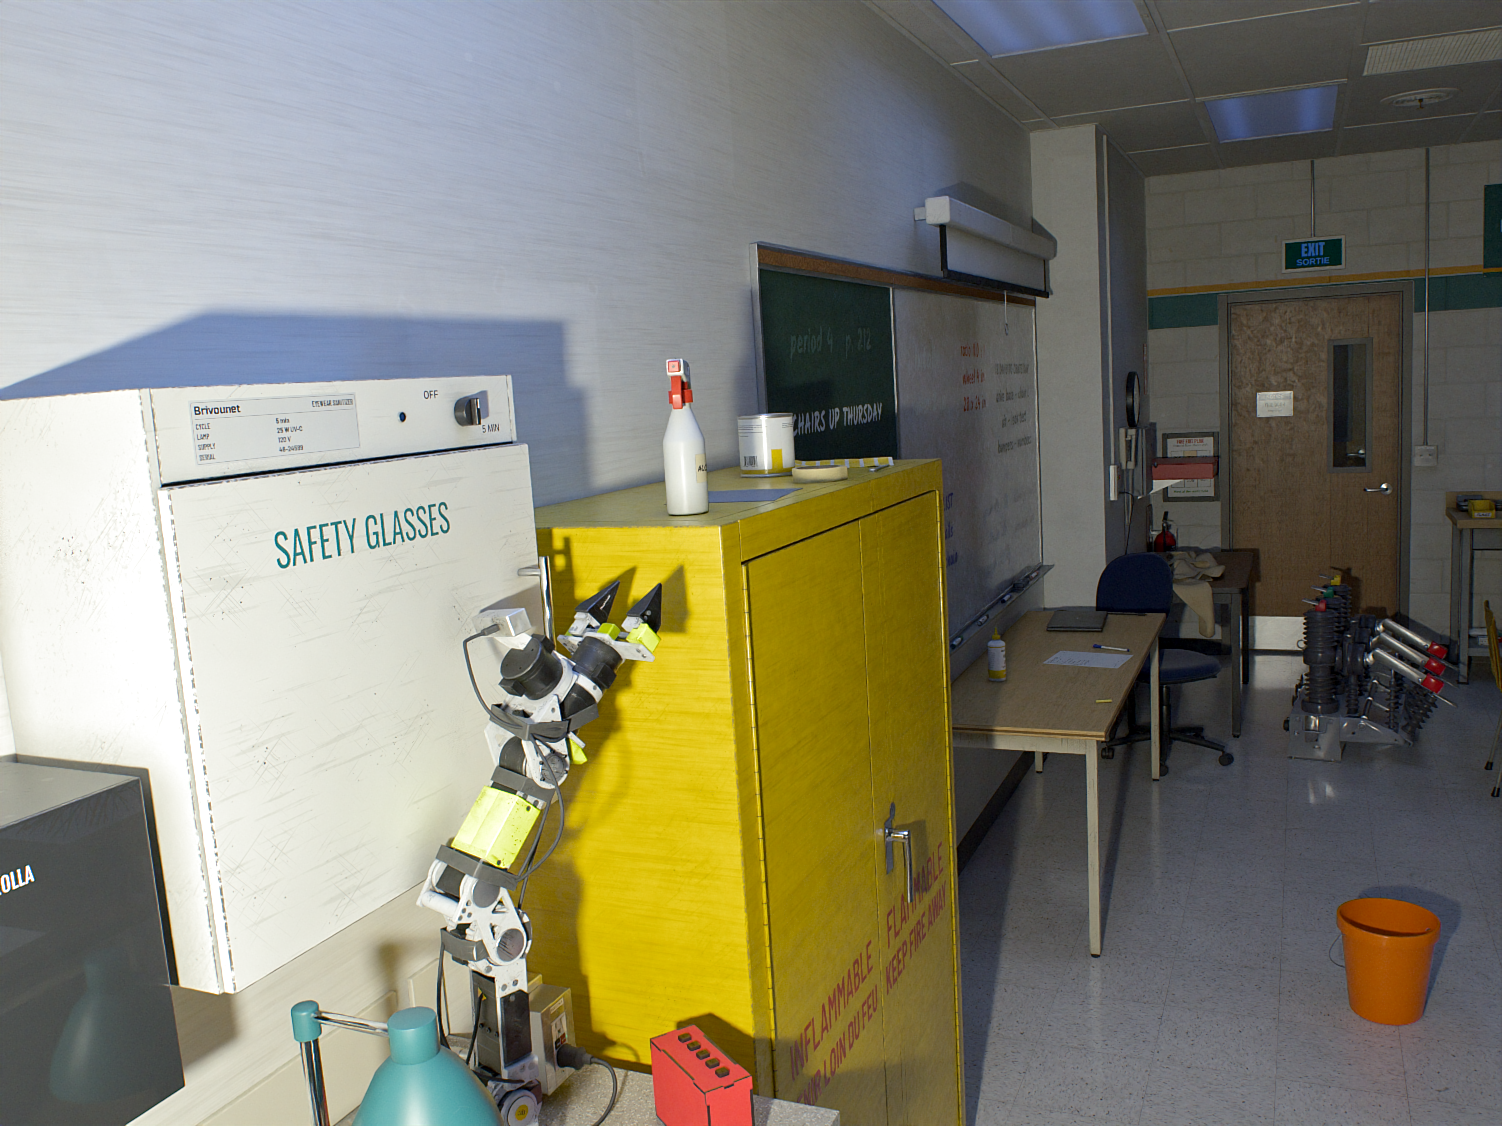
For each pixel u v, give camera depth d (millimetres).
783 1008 1811
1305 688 5625
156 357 1360
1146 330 7442
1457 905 4012
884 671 2243
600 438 2230
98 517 1103
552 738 1378
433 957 1801
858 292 3476
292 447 1222
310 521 1221
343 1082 1610
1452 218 6745
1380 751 5602
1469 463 6898
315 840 1227
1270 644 7581
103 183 1296
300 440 1231
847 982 2064
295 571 1203
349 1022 1145
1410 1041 3242
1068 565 5956
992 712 3968
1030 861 4621
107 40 1297
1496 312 6730
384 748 1321
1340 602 5768
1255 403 7404
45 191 1234
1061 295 5773
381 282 1697
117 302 1313
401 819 1345
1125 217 6565
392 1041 1105
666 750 1699
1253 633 7611
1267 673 7098
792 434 2386
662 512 1823
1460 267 6767
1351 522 7292
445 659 1415
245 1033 1476
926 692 2493
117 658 1122
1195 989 3598
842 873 2041
